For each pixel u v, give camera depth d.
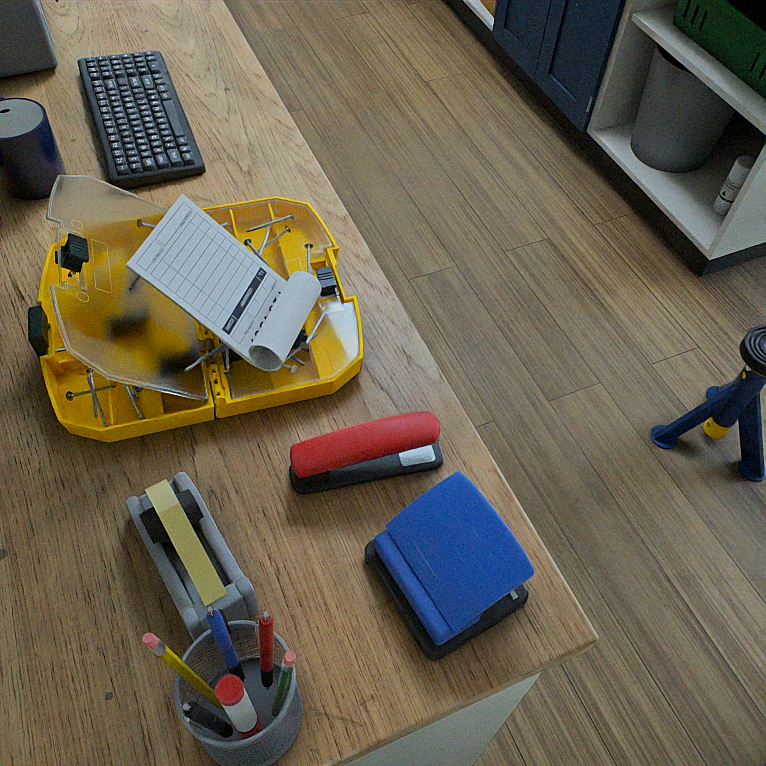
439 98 2.362
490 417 1.647
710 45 1.722
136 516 0.628
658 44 1.889
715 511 1.527
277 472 0.713
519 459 1.585
